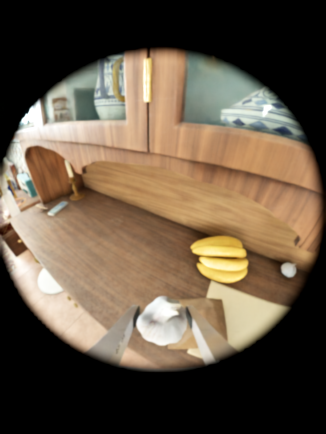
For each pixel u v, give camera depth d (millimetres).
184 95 152
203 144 159
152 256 497
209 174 195
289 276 406
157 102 161
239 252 418
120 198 791
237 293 389
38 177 673
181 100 152
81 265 454
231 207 484
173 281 423
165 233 593
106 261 473
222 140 147
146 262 476
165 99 155
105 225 624
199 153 167
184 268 461
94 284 404
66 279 408
